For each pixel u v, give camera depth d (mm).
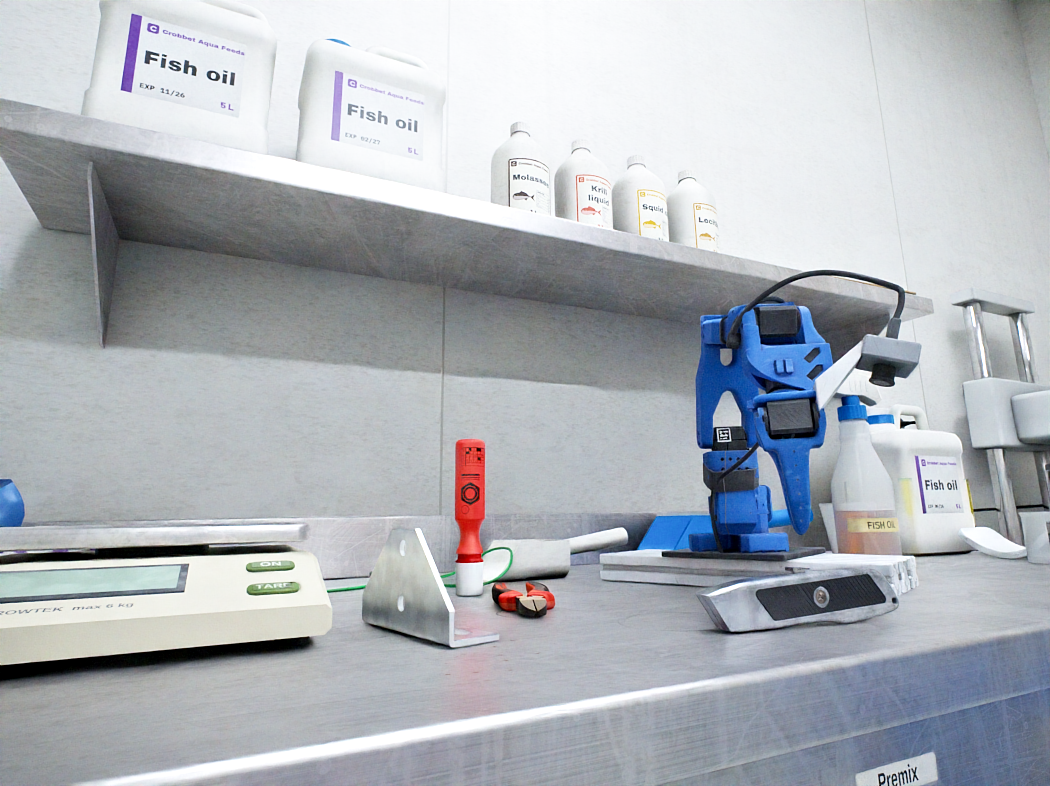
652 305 1113
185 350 829
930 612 494
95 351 784
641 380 1149
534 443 1027
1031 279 1860
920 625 440
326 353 909
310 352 899
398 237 825
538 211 919
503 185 928
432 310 995
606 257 901
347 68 811
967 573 781
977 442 1478
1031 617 465
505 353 1037
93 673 340
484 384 1009
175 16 726
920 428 1219
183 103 713
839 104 1604
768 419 470
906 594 599
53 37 834
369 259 894
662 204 1035
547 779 260
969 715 426
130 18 706
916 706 363
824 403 449
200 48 733
